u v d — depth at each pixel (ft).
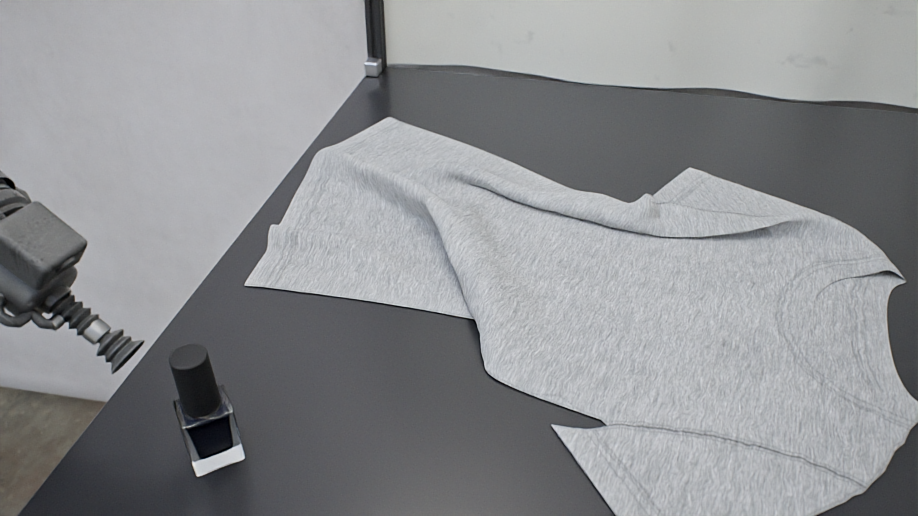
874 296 1.856
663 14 2.766
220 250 4.041
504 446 1.459
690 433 1.482
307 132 3.495
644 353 1.671
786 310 1.801
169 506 1.338
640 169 2.388
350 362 1.646
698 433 1.482
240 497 1.355
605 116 2.713
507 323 1.684
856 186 2.315
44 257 1.216
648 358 1.658
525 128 2.623
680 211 2.080
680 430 1.488
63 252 1.241
